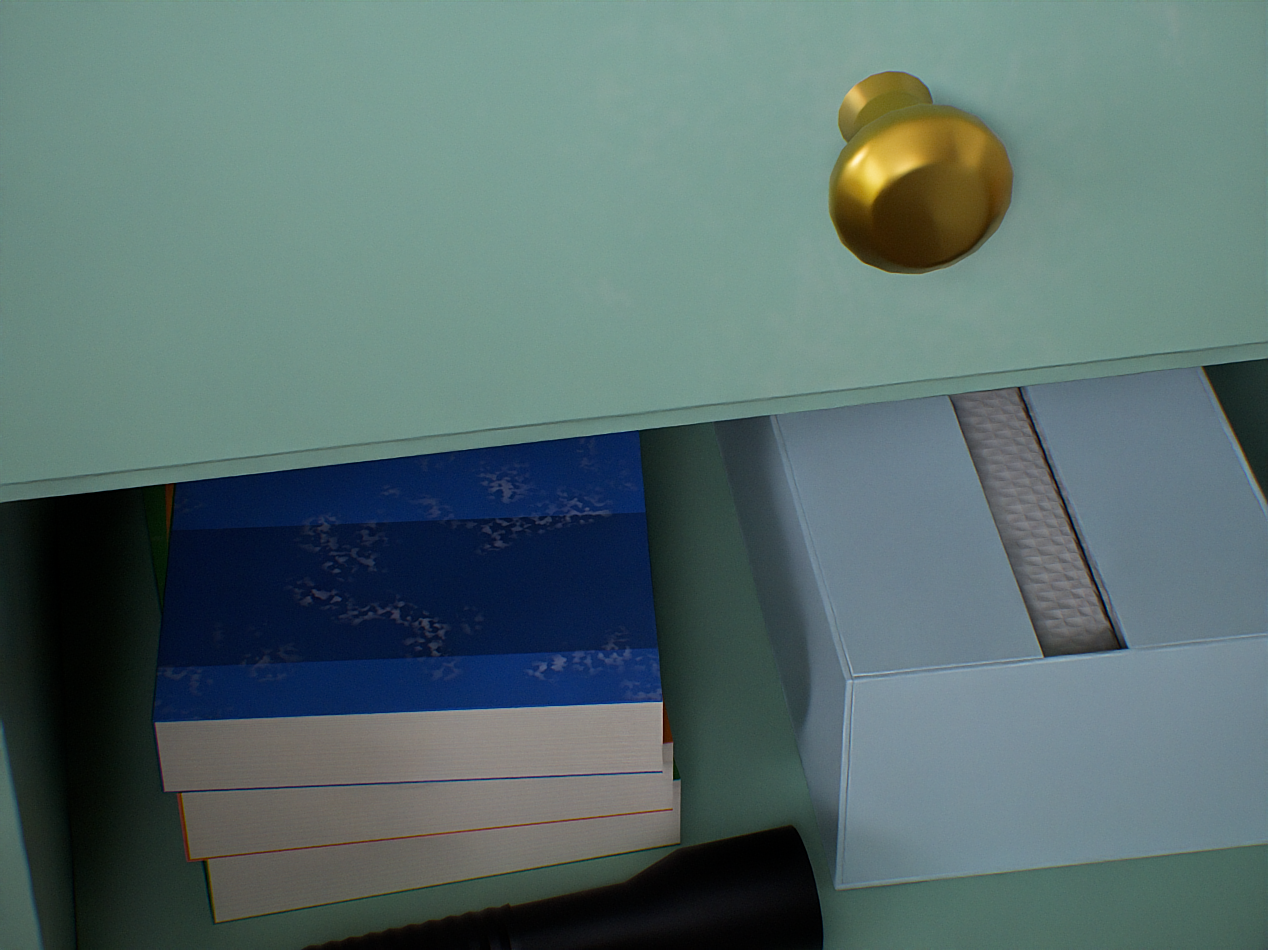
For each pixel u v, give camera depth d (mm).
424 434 589
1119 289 597
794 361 593
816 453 830
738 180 565
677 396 594
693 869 768
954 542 801
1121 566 793
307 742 757
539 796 785
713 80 550
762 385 596
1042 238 585
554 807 788
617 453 830
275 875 793
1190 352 633
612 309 578
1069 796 796
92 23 521
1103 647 798
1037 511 841
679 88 550
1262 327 609
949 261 542
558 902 769
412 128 545
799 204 571
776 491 843
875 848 798
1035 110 567
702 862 769
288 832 780
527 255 567
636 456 829
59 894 754
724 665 875
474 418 588
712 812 829
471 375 582
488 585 788
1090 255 590
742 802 832
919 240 537
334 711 752
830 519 808
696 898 763
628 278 574
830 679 782
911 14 549
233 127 539
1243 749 795
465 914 769
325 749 759
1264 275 601
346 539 803
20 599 737
